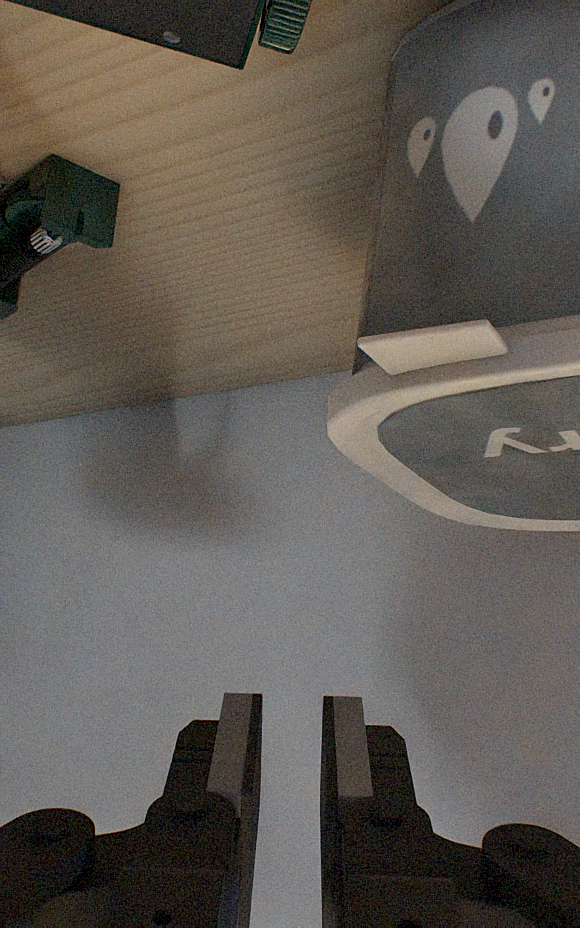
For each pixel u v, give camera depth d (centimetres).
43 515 64.2
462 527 49.3
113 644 58.4
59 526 63.2
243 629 54.2
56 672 60.1
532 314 23.8
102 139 35.9
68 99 33.9
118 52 31.5
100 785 56.2
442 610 48.7
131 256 43.9
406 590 50.0
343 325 49.2
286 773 50.6
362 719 17.8
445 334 22.6
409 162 27.6
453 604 48.5
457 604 48.4
